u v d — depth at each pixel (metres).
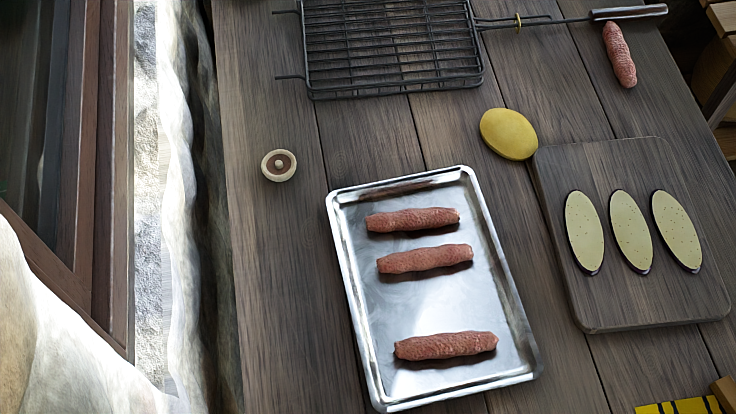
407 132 1.013
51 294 0.471
